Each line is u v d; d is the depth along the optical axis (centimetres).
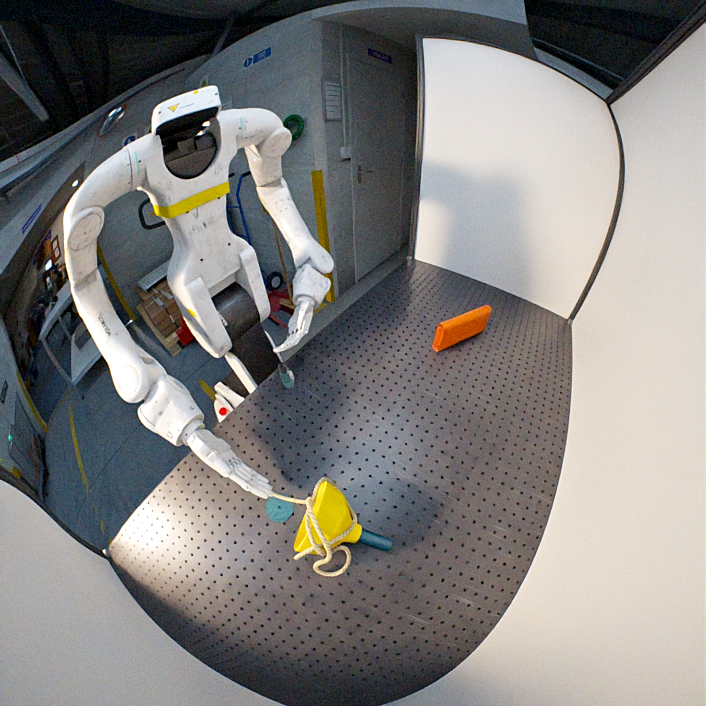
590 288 64.8
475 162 65.5
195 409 39.1
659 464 12.7
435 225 90.9
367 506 42.4
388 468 47.5
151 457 118.6
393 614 28.2
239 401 91.8
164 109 16.0
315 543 28.7
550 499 39.2
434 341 67.7
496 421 53.2
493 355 67.2
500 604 26.3
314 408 57.3
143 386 34.1
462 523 39.0
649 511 9.6
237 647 18.8
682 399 11.3
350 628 26.3
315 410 56.9
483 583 30.4
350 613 28.5
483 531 37.4
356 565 34.9
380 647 23.1
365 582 32.7
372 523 40.2
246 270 53.9
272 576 32.7
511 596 26.9
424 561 34.8
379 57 104.7
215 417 141.3
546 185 56.1
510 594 27.3
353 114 131.1
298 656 20.4
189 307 47.1
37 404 117.3
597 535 19.0
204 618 22.6
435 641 22.9
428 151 71.7
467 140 61.4
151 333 200.7
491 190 69.1
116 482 101.2
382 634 25.3
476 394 58.6
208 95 20.2
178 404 36.7
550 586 20.3
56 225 188.7
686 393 10.3
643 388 24.2
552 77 19.1
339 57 85.9
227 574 31.6
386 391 60.2
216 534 36.9
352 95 117.6
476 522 38.8
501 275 87.4
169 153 25.5
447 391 59.6
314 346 70.9
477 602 27.8
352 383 62.0
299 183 149.7
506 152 56.9
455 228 86.8
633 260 34.3
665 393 16.9
